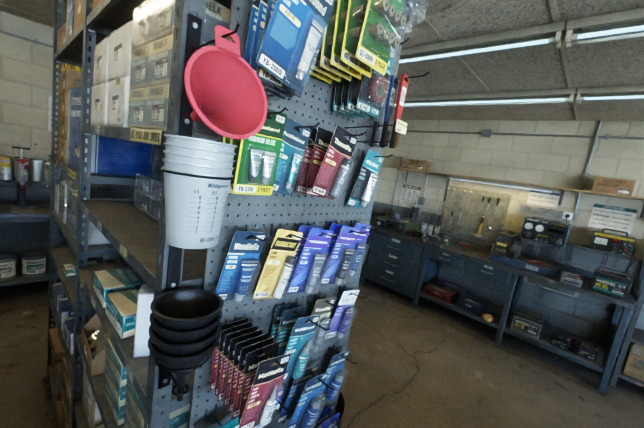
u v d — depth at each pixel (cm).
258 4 55.4
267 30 48.3
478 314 354.8
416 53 217.0
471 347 323.6
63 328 155.3
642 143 309.1
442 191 448.5
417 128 474.8
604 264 328.9
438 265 446.2
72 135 138.1
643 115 292.5
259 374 57.5
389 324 346.8
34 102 299.8
